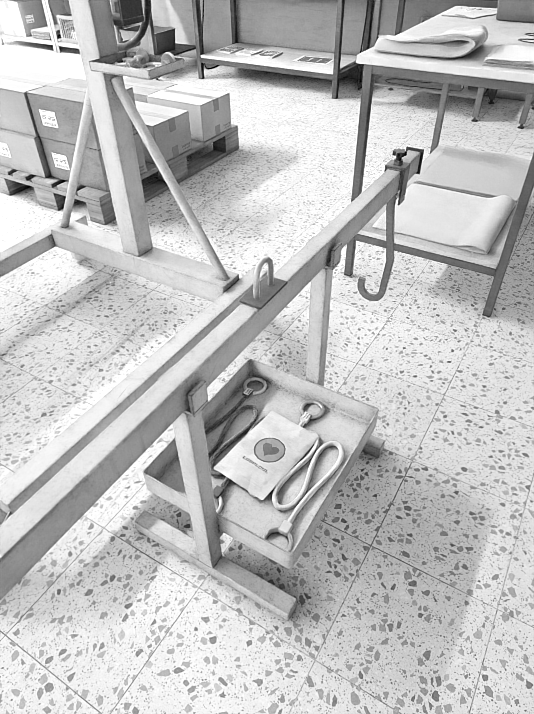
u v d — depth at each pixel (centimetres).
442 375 174.3
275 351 184.8
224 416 142.1
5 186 283.3
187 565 125.9
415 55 164.8
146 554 128.2
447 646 111.4
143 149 277.5
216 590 121.2
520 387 169.5
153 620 116.4
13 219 265.1
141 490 142.1
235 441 137.0
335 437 137.5
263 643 112.4
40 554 66.5
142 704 104.2
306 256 111.0
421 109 390.9
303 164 313.9
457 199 222.9
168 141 278.3
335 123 369.7
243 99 417.4
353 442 136.2
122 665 109.6
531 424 157.6
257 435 136.8
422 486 141.7
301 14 450.6
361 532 131.7
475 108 362.6
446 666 108.5
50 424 160.6
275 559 111.3
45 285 218.9
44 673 108.7
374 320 197.4
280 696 104.9
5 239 249.4
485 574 123.1
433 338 188.9
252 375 155.5
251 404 146.9
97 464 70.9
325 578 123.0
